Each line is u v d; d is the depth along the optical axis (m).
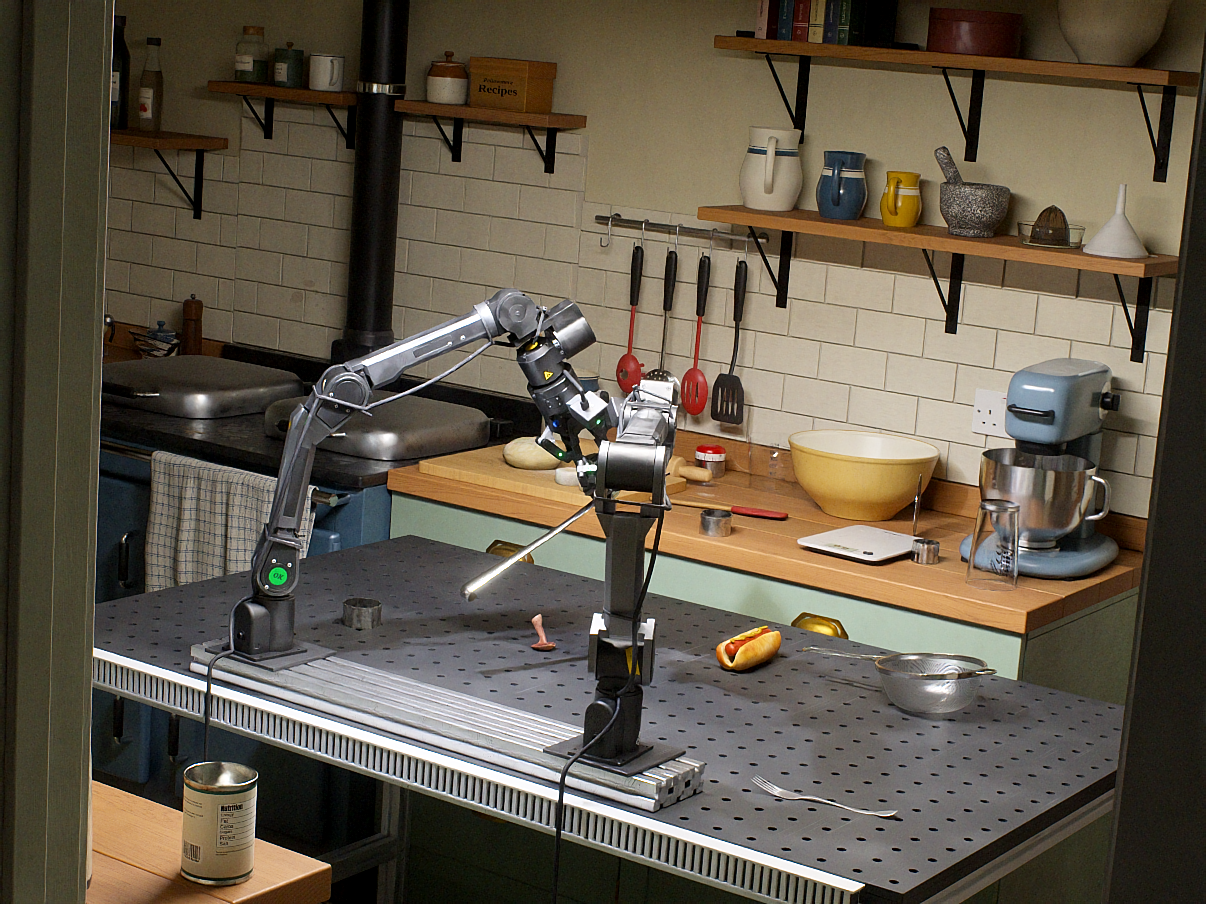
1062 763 3.269
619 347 4.851
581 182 4.859
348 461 4.543
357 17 5.175
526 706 3.354
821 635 3.869
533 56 4.907
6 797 1.643
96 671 3.459
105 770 4.901
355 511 4.448
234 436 4.712
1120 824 1.059
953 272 4.379
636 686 3.006
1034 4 4.239
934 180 4.397
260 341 5.446
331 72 5.111
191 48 5.482
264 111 5.357
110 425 4.792
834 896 2.748
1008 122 4.296
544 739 3.078
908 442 4.454
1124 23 3.950
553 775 3.028
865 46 4.283
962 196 4.170
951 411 4.421
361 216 5.042
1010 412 3.957
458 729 3.113
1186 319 1.013
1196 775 1.035
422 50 5.079
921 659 3.765
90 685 1.711
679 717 3.355
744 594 4.042
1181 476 1.023
